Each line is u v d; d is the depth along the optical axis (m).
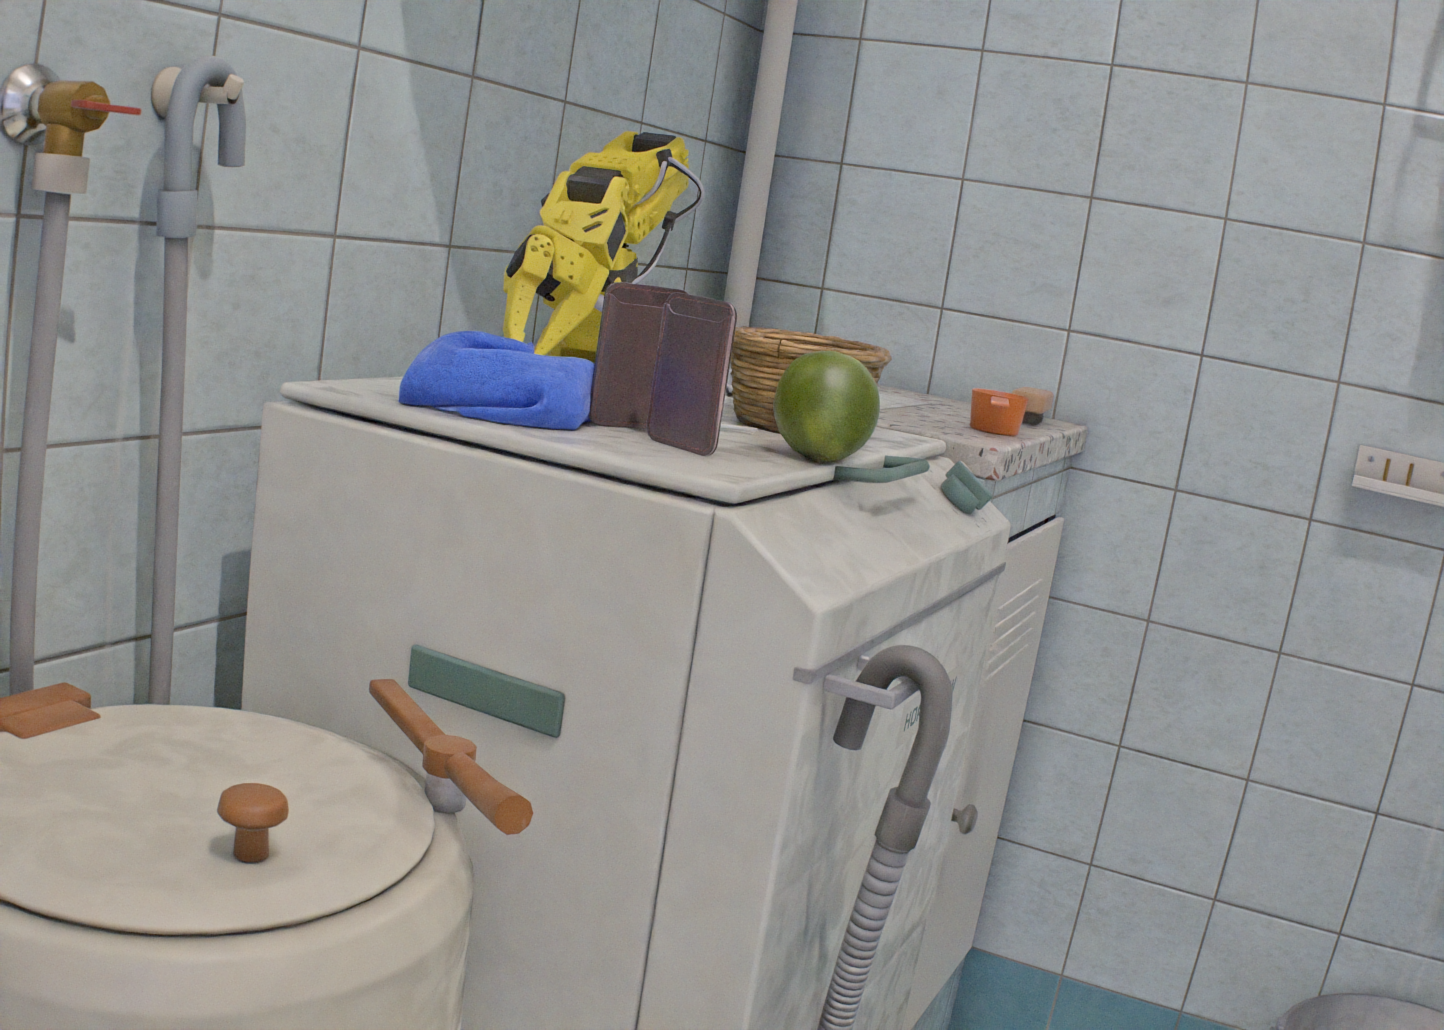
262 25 0.930
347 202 1.057
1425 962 1.381
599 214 1.003
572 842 0.855
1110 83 1.442
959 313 1.550
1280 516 1.414
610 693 0.830
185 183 0.847
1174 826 1.500
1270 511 1.418
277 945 0.594
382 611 0.903
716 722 0.799
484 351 0.891
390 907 0.647
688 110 1.506
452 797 0.761
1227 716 1.461
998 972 1.613
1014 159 1.500
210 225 0.935
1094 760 1.535
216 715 0.809
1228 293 1.413
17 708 0.752
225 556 1.022
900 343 1.585
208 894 0.601
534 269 0.965
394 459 0.885
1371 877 1.403
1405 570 1.359
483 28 1.154
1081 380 1.496
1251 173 1.386
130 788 0.685
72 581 0.891
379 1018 0.631
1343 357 1.366
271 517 0.940
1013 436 1.268
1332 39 1.328
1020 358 1.524
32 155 0.785
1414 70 1.294
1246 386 1.415
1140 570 1.489
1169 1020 1.522
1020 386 1.528
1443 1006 1.374
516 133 1.234
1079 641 1.529
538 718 0.851
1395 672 1.373
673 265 1.556
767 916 0.801
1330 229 1.356
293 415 0.921
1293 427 1.398
